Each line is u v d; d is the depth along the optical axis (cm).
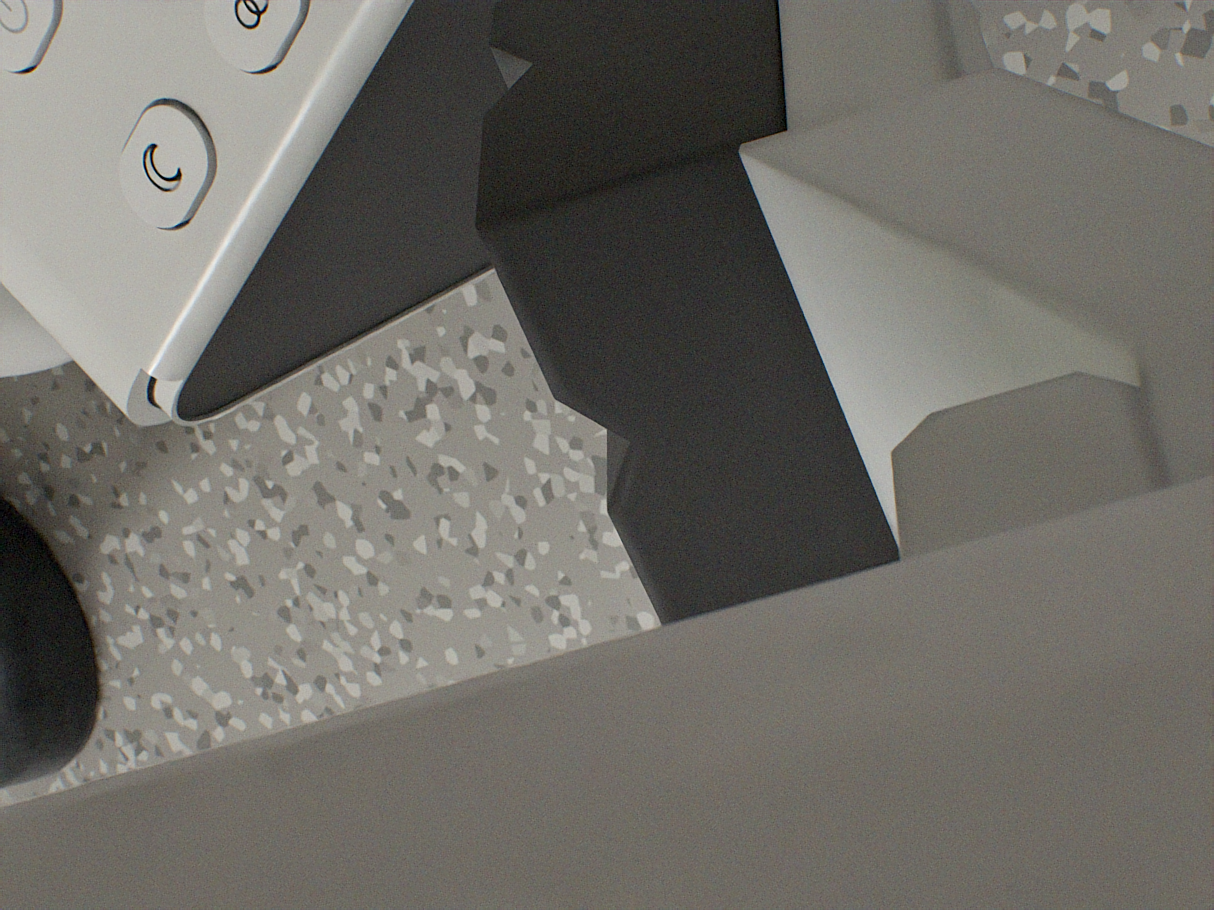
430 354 38.7
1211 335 6.6
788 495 9.1
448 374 38.6
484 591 39.8
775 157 8.2
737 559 9.2
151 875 5.2
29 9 26.9
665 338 8.7
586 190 8.4
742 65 8.7
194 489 42.4
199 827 5.3
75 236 27.8
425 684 41.1
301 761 5.4
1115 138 7.5
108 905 5.1
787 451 9.0
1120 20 31.1
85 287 28.0
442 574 40.1
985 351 7.5
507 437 38.4
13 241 28.4
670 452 9.0
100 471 43.4
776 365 8.8
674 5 9.2
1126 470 6.3
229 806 5.3
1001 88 8.0
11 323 37.6
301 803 5.2
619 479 9.0
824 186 7.9
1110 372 6.9
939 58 8.3
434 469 39.4
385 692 41.7
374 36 24.9
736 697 5.0
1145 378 6.6
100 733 45.8
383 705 5.5
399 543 40.4
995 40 32.0
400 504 40.1
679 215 8.5
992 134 7.8
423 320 38.5
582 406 8.9
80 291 28.1
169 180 26.7
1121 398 6.5
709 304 8.7
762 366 8.8
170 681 44.3
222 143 26.2
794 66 8.5
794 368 8.8
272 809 5.2
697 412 8.9
